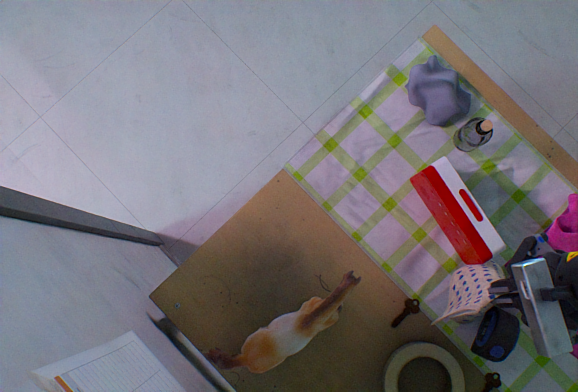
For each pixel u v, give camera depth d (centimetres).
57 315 60.0
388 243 92.2
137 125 175.5
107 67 177.6
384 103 95.0
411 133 94.4
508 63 179.4
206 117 176.1
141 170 173.9
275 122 176.2
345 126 94.4
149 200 172.8
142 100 176.5
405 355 87.8
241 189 173.6
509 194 93.4
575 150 176.4
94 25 179.1
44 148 174.3
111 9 179.8
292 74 178.1
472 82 95.7
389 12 180.9
